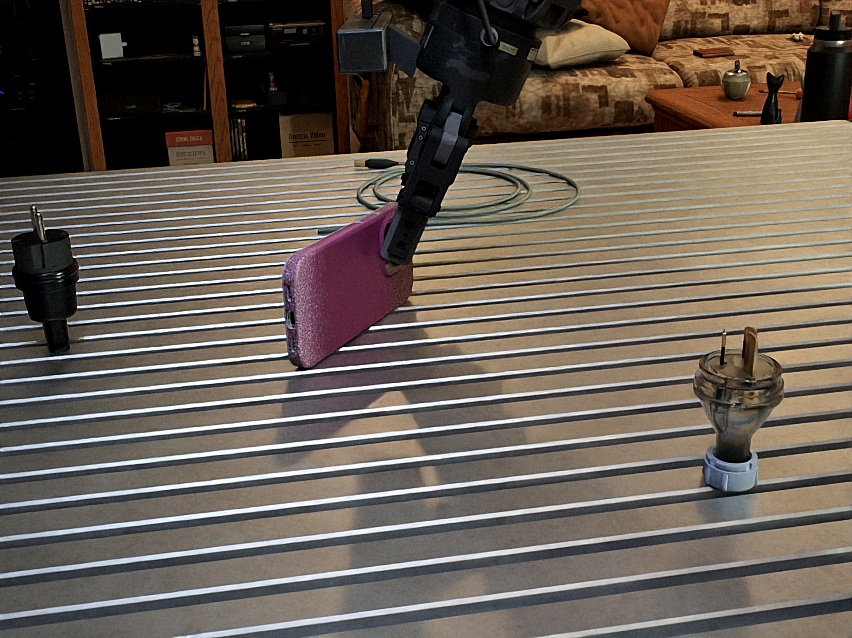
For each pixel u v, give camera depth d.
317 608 0.455
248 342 0.731
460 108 0.691
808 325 0.731
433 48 0.691
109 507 0.535
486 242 0.910
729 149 1.192
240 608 0.457
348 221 0.979
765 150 1.189
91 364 0.698
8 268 0.883
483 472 0.556
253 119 4.067
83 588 0.473
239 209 1.025
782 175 1.083
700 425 0.597
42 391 0.662
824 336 0.706
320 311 0.680
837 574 0.467
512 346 0.706
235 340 0.730
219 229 0.967
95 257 0.912
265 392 0.652
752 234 0.910
